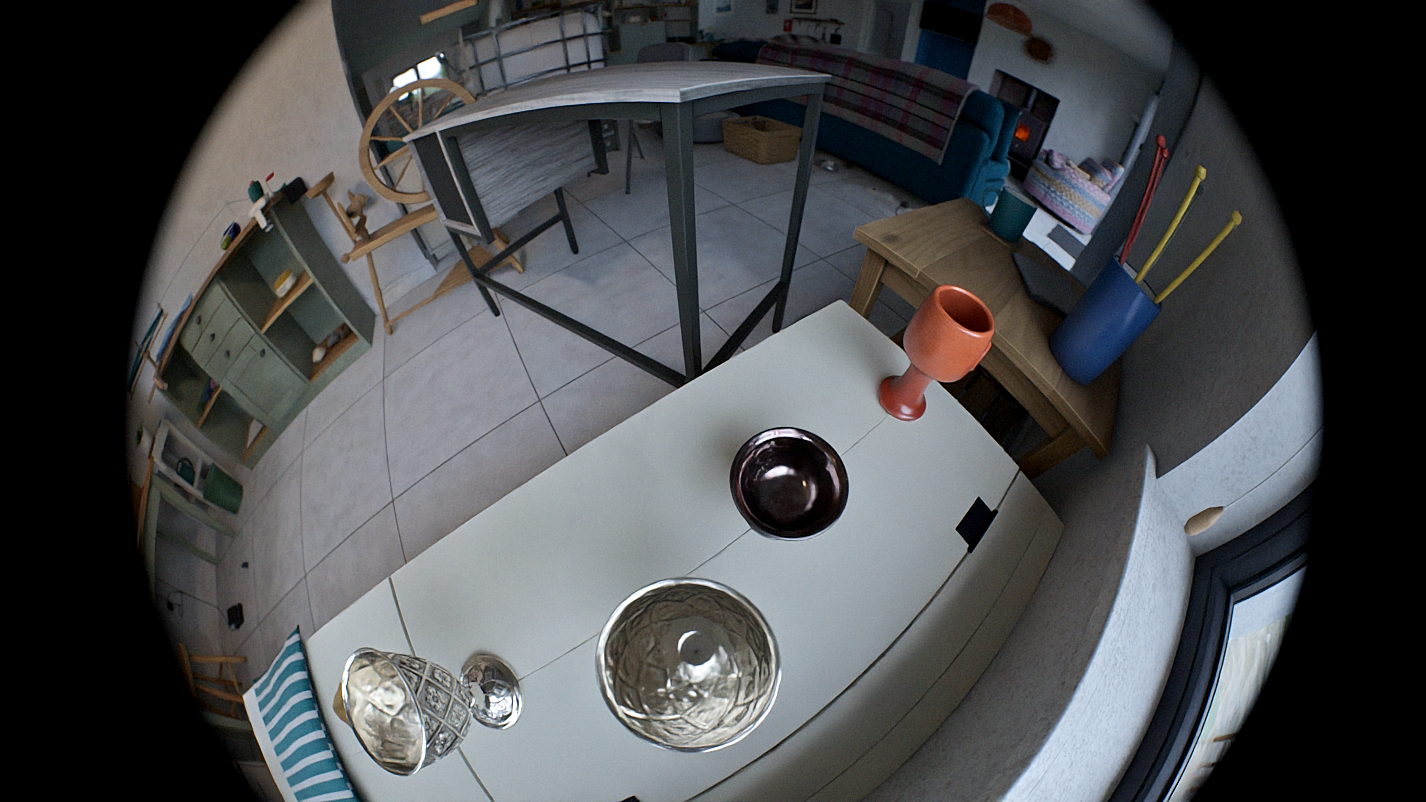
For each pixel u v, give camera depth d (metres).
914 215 0.522
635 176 1.779
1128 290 0.212
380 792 0.120
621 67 0.516
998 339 0.375
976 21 1.666
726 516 0.344
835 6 2.839
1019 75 1.885
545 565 0.311
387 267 1.122
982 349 0.273
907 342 0.326
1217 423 0.109
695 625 0.237
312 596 0.554
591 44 1.328
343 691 0.102
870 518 0.343
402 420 0.908
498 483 0.821
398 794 0.131
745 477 0.304
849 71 1.412
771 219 1.486
